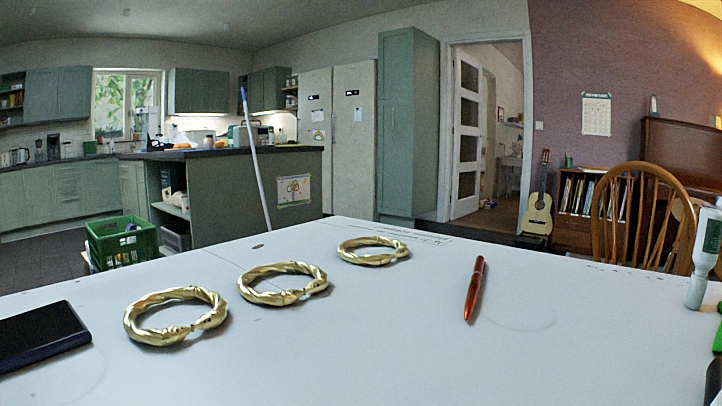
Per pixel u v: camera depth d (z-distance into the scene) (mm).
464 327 217
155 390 142
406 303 256
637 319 196
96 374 142
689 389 103
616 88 2530
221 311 217
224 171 1899
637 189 2511
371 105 3610
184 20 3813
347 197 4027
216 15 3824
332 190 4196
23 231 2846
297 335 210
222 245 393
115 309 218
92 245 1562
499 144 5734
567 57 2785
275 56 5457
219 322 210
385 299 263
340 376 170
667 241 2138
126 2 2827
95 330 185
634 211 2605
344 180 4016
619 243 2444
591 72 2662
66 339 153
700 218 181
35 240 2833
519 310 235
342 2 3709
